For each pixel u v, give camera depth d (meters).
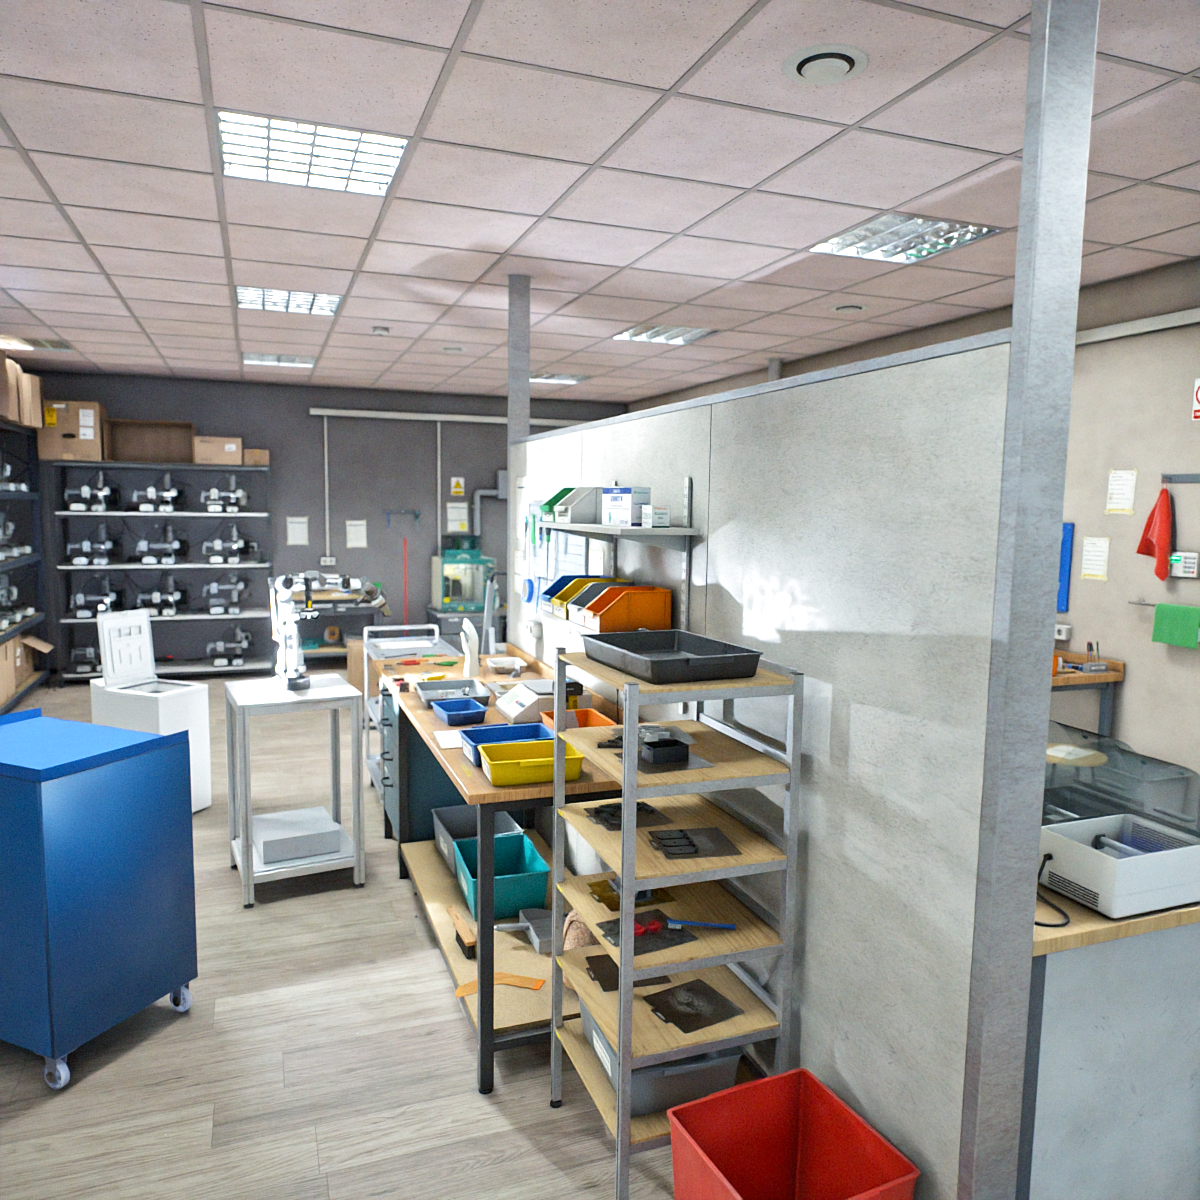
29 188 3.384
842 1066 2.071
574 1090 2.632
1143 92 2.472
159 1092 2.596
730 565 2.506
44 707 7.262
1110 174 3.077
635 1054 2.061
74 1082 2.634
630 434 3.151
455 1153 2.371
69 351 7.212
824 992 2.131
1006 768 1.605
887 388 1.866
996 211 3.481
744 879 2.475
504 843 3.699
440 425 9.636
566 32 2.202
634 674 2.099
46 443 7.759
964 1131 1.706
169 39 2.264
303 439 9.172
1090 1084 1.848
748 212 3.537
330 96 2.572
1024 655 1.592
